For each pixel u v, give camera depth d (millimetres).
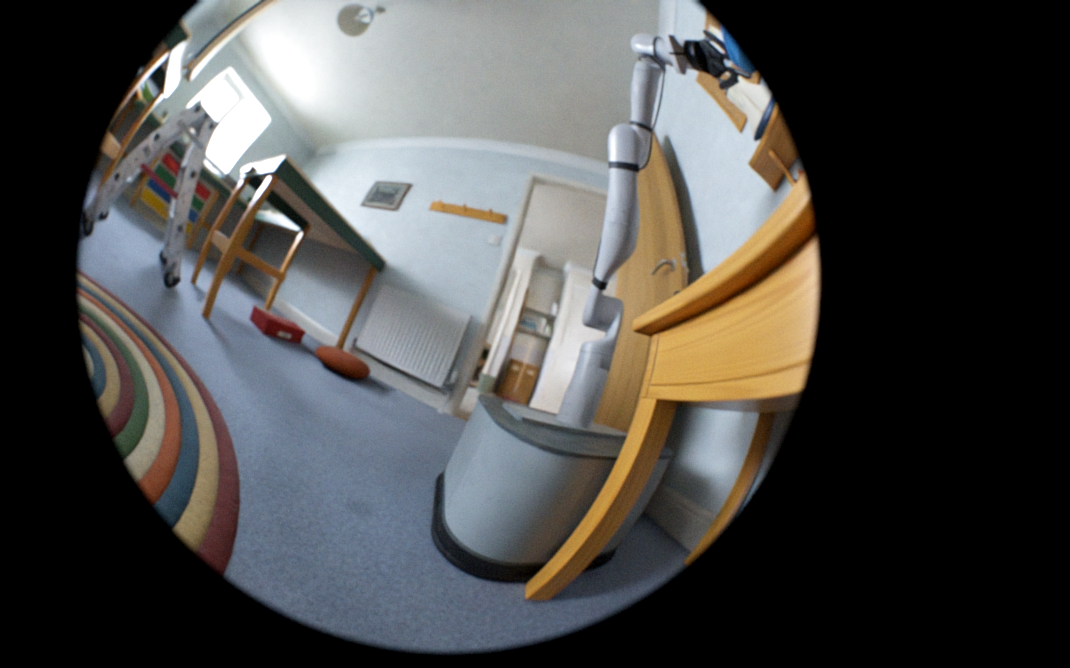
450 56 1325
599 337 3073
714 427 245
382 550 186
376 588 93
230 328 771
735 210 333
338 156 2857
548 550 167
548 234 3174
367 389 1174
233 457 204
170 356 264
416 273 1802
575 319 3288
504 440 300
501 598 94
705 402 108
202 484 93
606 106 1194
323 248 2175
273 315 1213
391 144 2567
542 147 1913
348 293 1888
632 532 207
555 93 1329
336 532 189
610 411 833
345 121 2404
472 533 219
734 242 352
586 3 493
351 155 2756
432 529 270
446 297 1673
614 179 406
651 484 188
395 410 1033
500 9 799
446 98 1776
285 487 232
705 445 243
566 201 2429
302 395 676
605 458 219
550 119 1586
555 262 3783
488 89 1546
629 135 337
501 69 1315
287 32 1021
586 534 139
